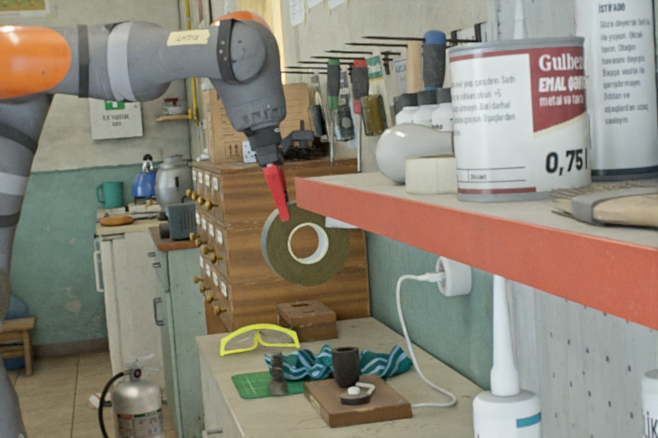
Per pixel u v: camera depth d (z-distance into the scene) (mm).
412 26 1906
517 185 774
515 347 1375
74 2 6609
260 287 2339
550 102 769
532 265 605
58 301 6709
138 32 1829
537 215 668
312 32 2767
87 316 6751
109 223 5247
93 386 5820
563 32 1220
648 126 892
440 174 893
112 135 6602
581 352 1248
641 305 484
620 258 500
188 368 4313
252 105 1815
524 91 767
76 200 6690
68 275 6711
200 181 2766
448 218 746
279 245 1829
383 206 918
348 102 2053
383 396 1599
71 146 6663
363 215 992
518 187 774
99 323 6769
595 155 903
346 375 1661
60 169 6659
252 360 2015
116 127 6604
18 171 1876
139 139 6743
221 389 1811
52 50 1803
